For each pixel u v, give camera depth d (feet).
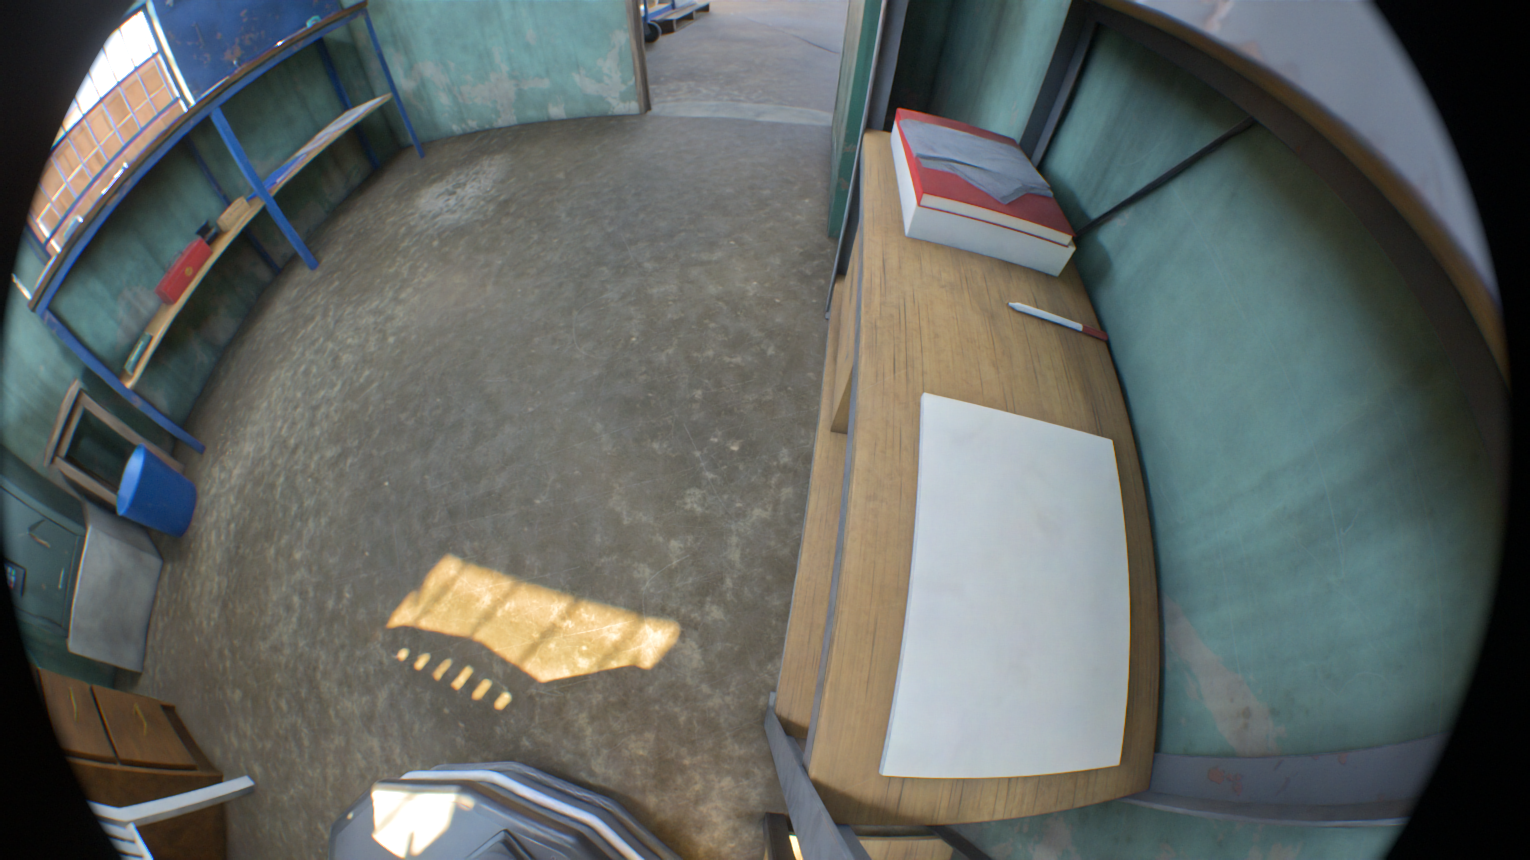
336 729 1.710
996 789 0.715
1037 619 0.884
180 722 1.165
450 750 1.811
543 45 4.299
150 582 1.642
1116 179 1.270
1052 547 0.970
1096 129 1.345
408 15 3.383
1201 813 0.395
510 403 2.933
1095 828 0.781
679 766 1.912
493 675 2.070
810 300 3.431
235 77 1.464
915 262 1.489
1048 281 1.502
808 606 2.043
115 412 1.518
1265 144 0.489
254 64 1.613
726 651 2.225
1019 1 1.788
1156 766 0.662
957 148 1.505
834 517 2.259
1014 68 2.083
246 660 1.751
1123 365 1.304
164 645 1.479
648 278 3.532
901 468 1.100
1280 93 0.285
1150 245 1.117
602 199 4.159
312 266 3.896
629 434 2.833
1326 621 0.346
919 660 0.853
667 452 2.779
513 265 3.665
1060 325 1.383
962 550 0.972
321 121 3.758
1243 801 0.340
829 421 2.528
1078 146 1.521
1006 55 2.172
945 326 1.340
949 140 1.541
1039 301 1.436
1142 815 0.639
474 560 2.390
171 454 2.534
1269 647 0.489
